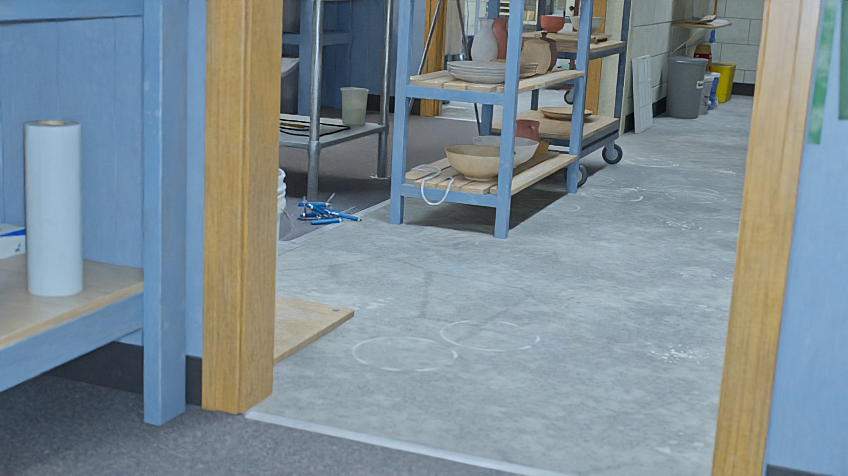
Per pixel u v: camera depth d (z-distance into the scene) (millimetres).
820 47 1802
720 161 5898
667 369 2720
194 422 2269
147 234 2168
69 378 2456
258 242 2293
